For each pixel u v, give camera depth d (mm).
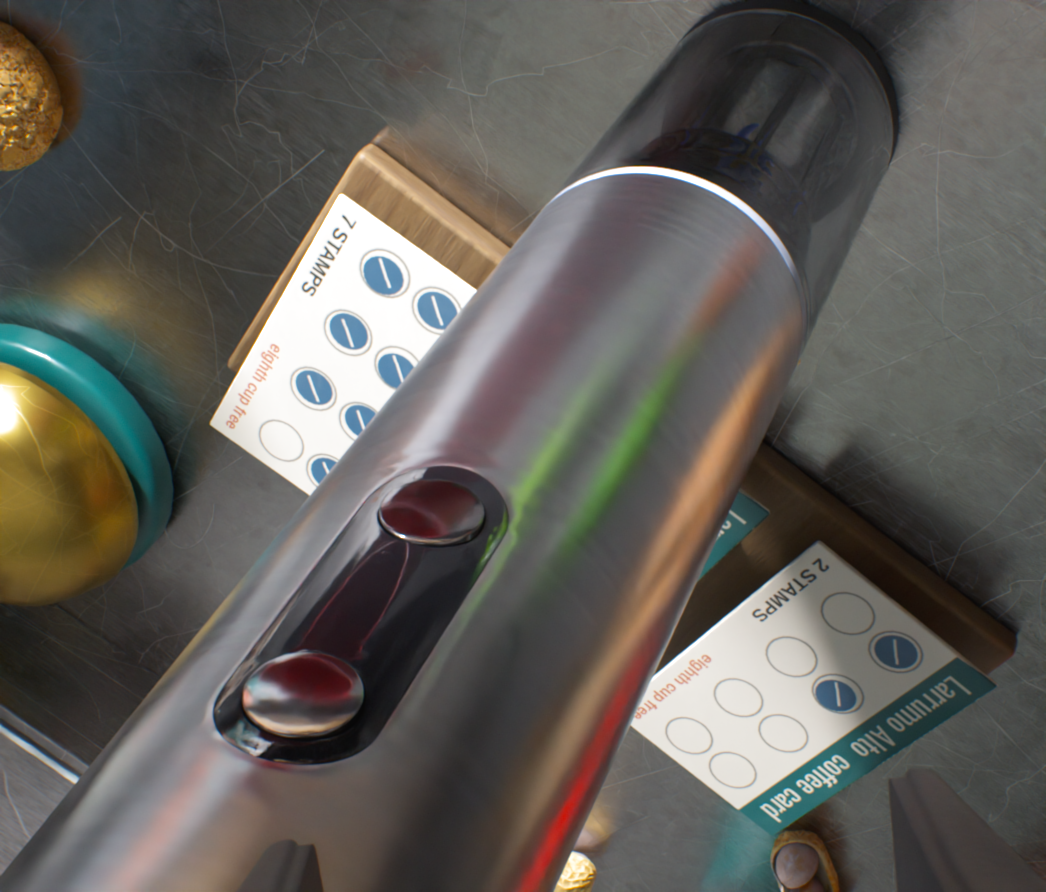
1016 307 360
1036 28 326
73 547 454
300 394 414
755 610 401
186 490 482
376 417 229
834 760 420
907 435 387
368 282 387
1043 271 353
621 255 250
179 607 512
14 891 157
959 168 347
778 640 404
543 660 190
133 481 467
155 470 468
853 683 403
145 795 162
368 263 384
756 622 403
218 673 178
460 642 183
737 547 413
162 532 489
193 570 500
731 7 342
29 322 467
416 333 391
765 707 418
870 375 382
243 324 439
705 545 234
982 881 90
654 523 217
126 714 519
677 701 427
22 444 442
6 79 405
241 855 155
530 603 193
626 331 235
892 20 335
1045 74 330
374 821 163
